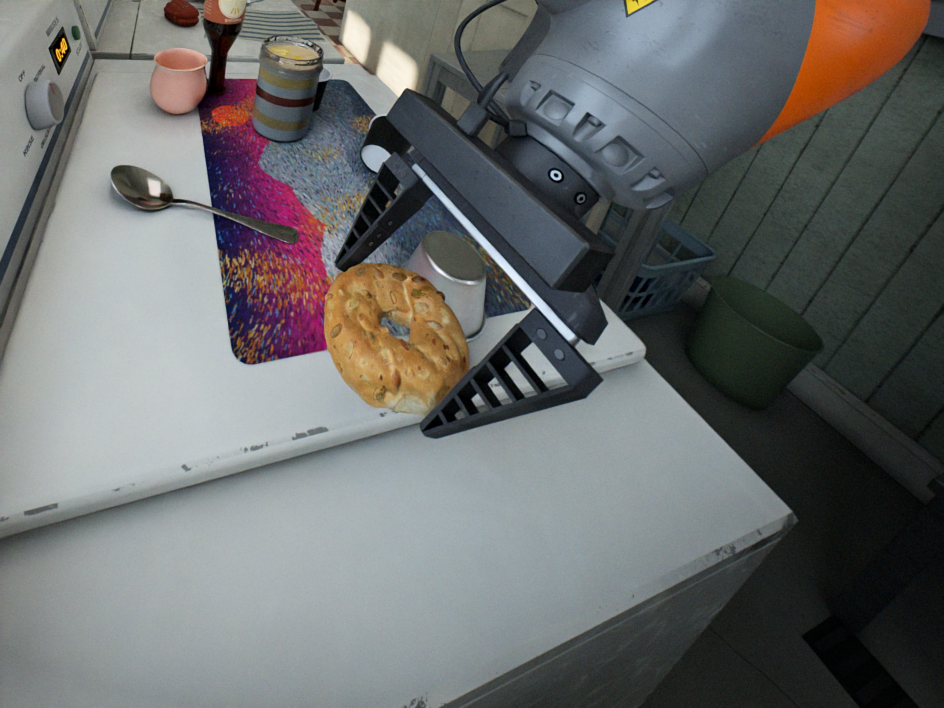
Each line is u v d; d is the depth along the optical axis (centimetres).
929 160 108.0
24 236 38.1
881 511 101.9
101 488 22.7
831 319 121.5
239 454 24.9
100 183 43.4
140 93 61.3
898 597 88.2
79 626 19.8
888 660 79.9
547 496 26.8
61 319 30.3
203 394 27.3
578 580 23.5
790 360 112.9
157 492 23.6
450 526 24.8
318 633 20.6
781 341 124.3
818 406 121.7
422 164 28.9
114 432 24.8
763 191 136.5
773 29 19.8
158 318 31.4
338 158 53.3
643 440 30.5
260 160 50.6
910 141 110.9
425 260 34.7
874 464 111.4
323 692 19.1
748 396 119.5
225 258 37.1
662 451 30.0
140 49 81.0
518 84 26.5
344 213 44.4
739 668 76.4
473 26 183.4
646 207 22.5
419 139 25.1
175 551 22.4
